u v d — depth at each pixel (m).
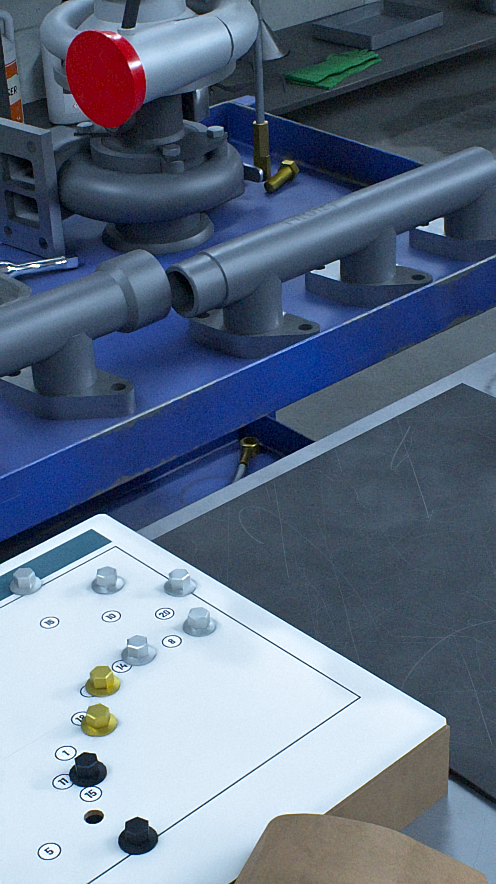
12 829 0.668
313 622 0.854
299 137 1.478
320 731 0.713
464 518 0.937
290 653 0.764
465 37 4.105
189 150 1.269
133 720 0.726
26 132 1.264
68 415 1.072
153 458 1.016
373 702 0.729
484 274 1.183
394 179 1.205
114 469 0.996
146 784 0.688
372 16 4.313
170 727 0.721
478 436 1.020
